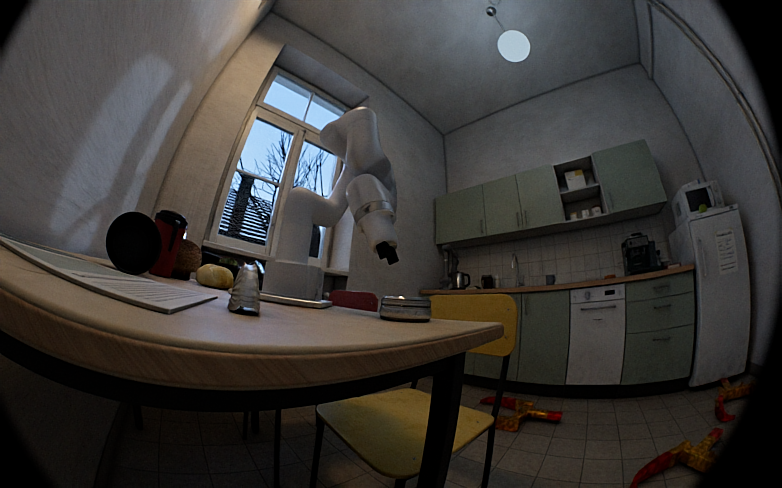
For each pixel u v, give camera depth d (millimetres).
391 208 426
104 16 106
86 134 225
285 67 2035
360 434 407
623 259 1289
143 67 339
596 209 1548
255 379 90
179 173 1106
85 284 76
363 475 632
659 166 1139
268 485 476
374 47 2143
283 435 850
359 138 482
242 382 85
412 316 317
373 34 1980
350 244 1930
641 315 865
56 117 116
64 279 66
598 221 1545
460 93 2640
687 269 626
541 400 1196
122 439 327
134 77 322
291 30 1804
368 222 401
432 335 195
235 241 1561
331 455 755
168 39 378
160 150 800
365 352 137
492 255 2467
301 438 858
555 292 1432
